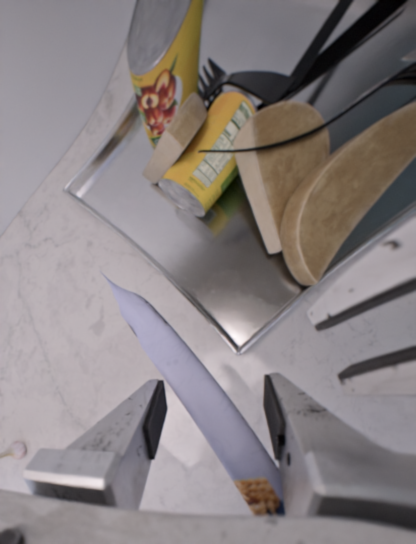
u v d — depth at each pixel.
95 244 0.421
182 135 0.227
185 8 0.233
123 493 0.067
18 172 0.430
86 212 0.425
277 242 0.253
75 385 0.458
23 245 0.508
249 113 0.232
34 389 0.508
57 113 0.377
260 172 0.228
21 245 0.511
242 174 0.249
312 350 0.272
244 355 0.319
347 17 0.249
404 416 0.229
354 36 0.242
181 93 0.273
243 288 0.310
